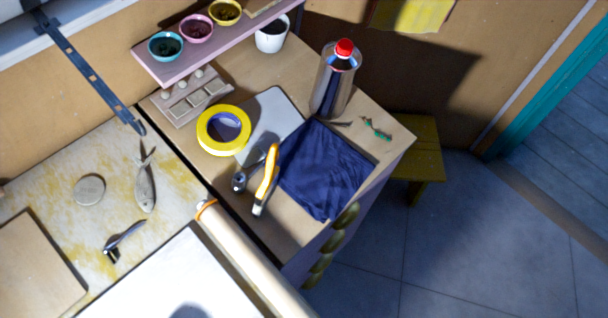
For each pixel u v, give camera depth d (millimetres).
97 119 1120
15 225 975
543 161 2065
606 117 2234
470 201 1927
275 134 1158
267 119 1181
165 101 1179
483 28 1508
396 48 1592
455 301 1696
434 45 1575
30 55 826
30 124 977
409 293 1699
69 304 899
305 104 1220
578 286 1764
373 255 1767
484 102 1806
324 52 1083
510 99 1776
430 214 1880
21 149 1004
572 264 1812
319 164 1119
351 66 1061
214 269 955
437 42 1564
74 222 998
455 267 1767
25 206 1009
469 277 1750
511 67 1647
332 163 1124
